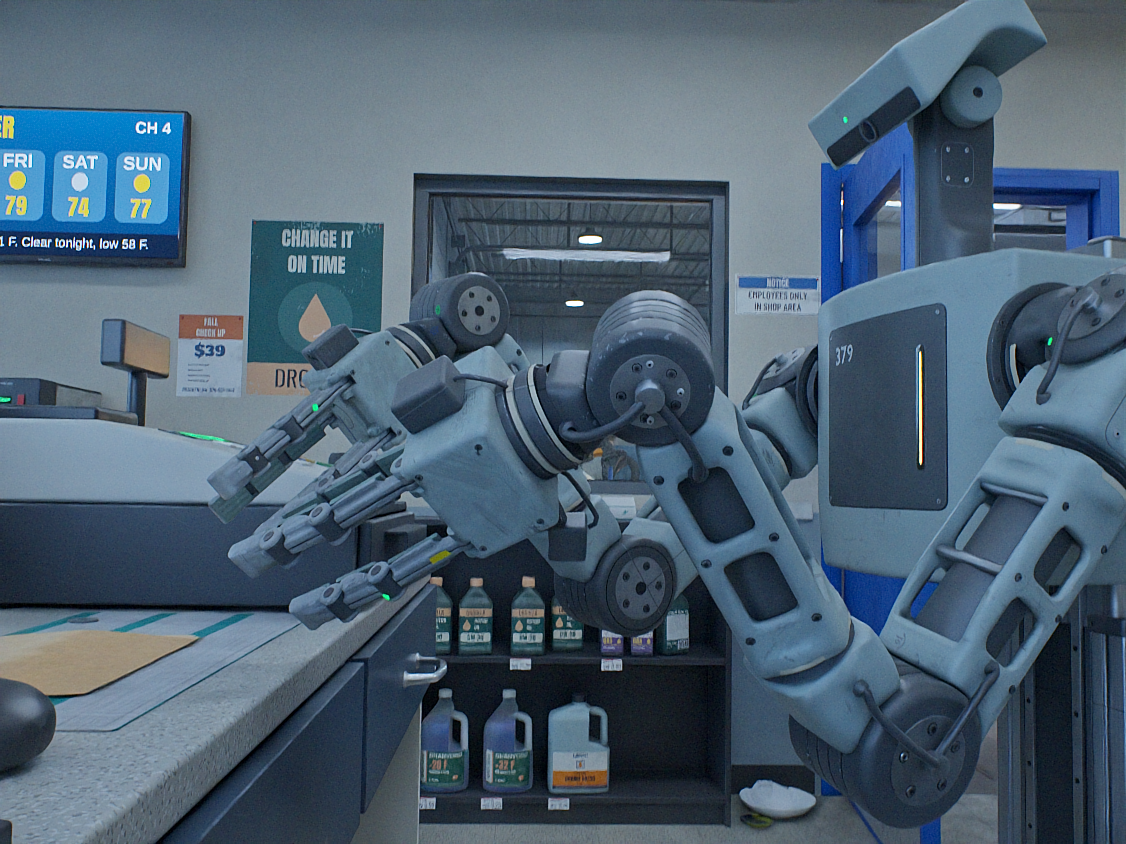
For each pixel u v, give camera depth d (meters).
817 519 3.396
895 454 0.866
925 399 0.836
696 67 3.475
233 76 3.417
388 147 3.421
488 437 0.525
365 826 1.594
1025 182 3.479
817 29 3.499
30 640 0.745
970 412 0.800
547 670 3.315
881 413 0.886
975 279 0.802
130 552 0.982
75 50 3.404
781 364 1.122
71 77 3.398
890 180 2.807
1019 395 0.715
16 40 3.399
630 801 3.002
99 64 3.404
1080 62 3.525
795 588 0.572
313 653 0.759
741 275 3.435
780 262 3.445
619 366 0.516
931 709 0.620
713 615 3.254
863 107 0.917
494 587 3.325
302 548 0.569
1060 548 0.665
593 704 3.313
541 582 3.331
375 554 1.035
